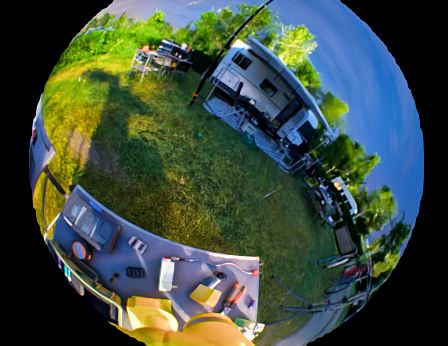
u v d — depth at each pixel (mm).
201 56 5827
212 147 1894
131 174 835
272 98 4420
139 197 780
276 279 868
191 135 1741
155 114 1503
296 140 5640
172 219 854
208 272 311
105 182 628
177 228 829
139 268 193
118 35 1069
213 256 366
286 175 3545
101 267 113
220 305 225
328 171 23233
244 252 1026
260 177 2283
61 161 320
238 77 4002
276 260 1158
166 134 1410
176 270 261
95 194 520
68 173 369
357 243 2602
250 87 4239
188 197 1081
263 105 4701
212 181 1426
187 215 958
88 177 524
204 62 6199
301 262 1366
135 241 241
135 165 907
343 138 12401
